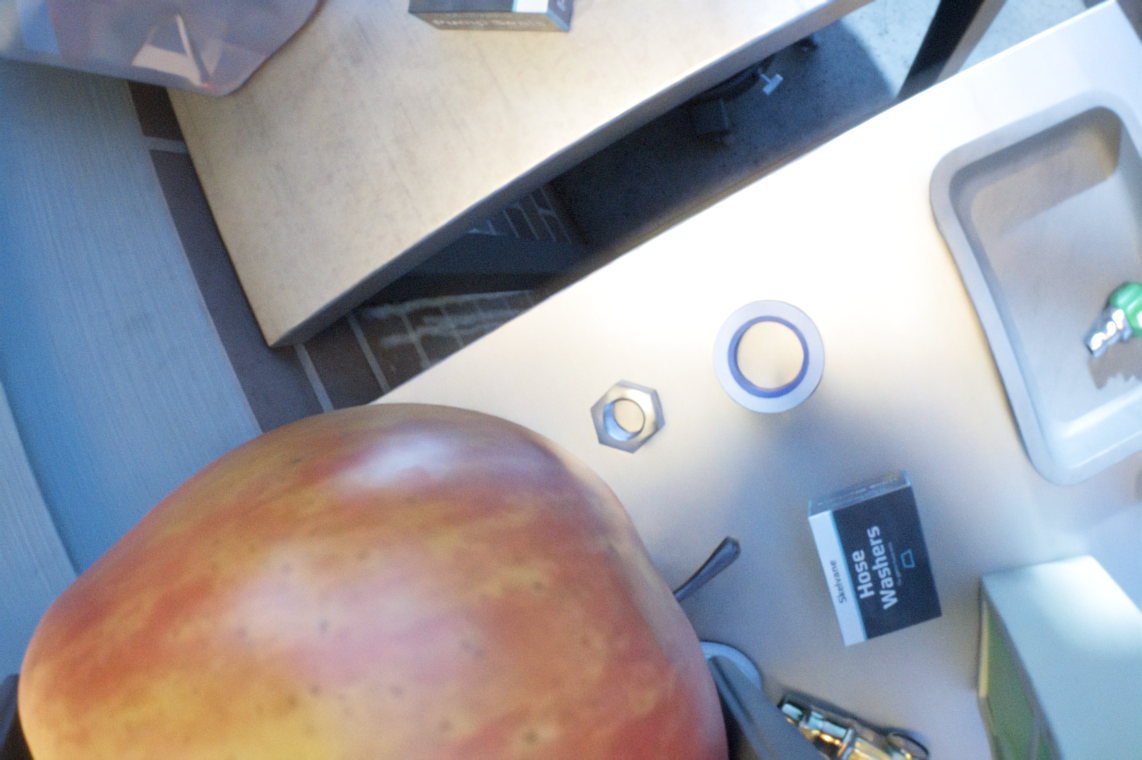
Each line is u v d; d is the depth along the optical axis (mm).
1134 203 282
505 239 695
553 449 62
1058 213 301
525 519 51
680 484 378
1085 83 288
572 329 385
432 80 390
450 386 410
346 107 408
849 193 336
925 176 323
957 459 335
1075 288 304
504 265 660
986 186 312
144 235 390
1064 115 271
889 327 339
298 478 50
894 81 1069
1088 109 267
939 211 297
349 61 404
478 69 382
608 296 378
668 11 348
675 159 1196
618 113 364
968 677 344
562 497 55
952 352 330
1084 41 284
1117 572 312
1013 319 316
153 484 331
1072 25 285
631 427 382
